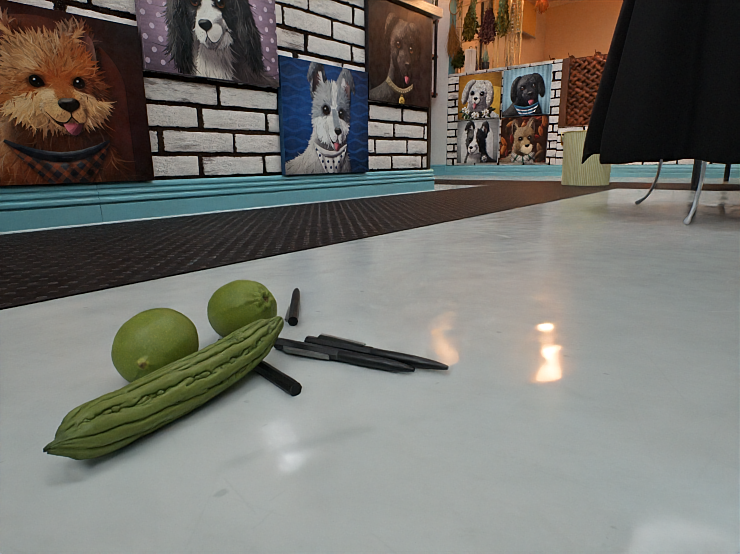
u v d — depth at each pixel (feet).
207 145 5.420
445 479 0.877
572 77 15.056
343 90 6.822
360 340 1.561
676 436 1.003
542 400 1.159
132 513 0.801
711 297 1.989
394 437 1.012
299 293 2.034
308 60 6.362
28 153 4.073
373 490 0.850
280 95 6.024
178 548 0.727
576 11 22.728
